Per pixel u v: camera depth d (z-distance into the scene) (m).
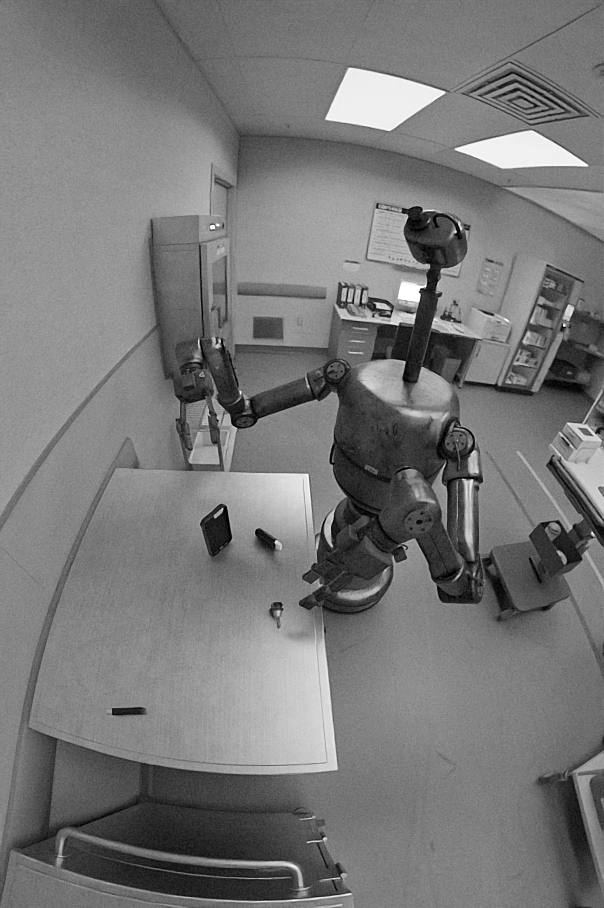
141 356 1.201
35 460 0.588
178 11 0.376
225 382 0.939
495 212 2.953
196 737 0.411
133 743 0.370
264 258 3.318
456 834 0.620
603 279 3.402
